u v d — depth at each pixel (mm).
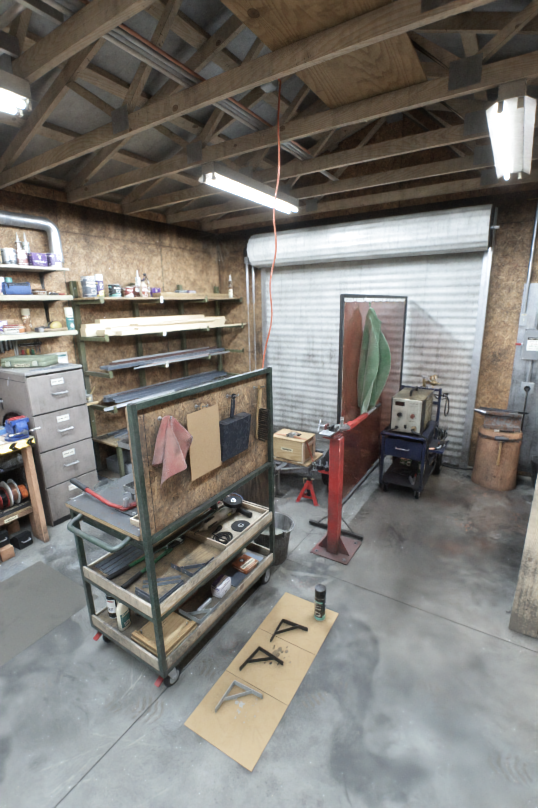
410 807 1313
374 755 1479
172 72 1714
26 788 1381
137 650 1746
